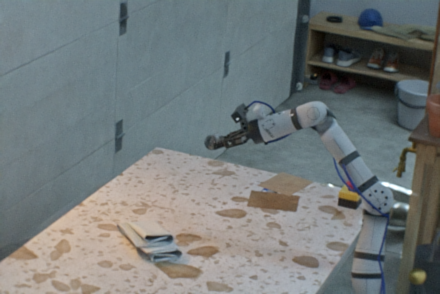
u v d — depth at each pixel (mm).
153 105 5124
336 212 3701
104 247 3359
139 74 4912
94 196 3697
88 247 3352
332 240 3503
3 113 3911
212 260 3327
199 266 3286
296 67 7102
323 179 5891
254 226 3563
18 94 3981
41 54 4076
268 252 3399
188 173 3929
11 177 4053
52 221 4421
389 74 7061
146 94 5026
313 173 5958
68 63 4284
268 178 3933
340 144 3248
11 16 3827
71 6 4212
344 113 6879
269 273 3273
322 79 7407
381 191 3213
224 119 6040
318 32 7311
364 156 6233
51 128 4263
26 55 3977
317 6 7433
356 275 3244
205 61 5614
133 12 4742
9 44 3853
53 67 4181
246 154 6149
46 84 4157
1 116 3902
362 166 3234
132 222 3458
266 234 3515
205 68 5634
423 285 4414
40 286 3108
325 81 7366
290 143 6347
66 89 4309
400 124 6731
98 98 4586
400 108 6697
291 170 5978
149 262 3289
